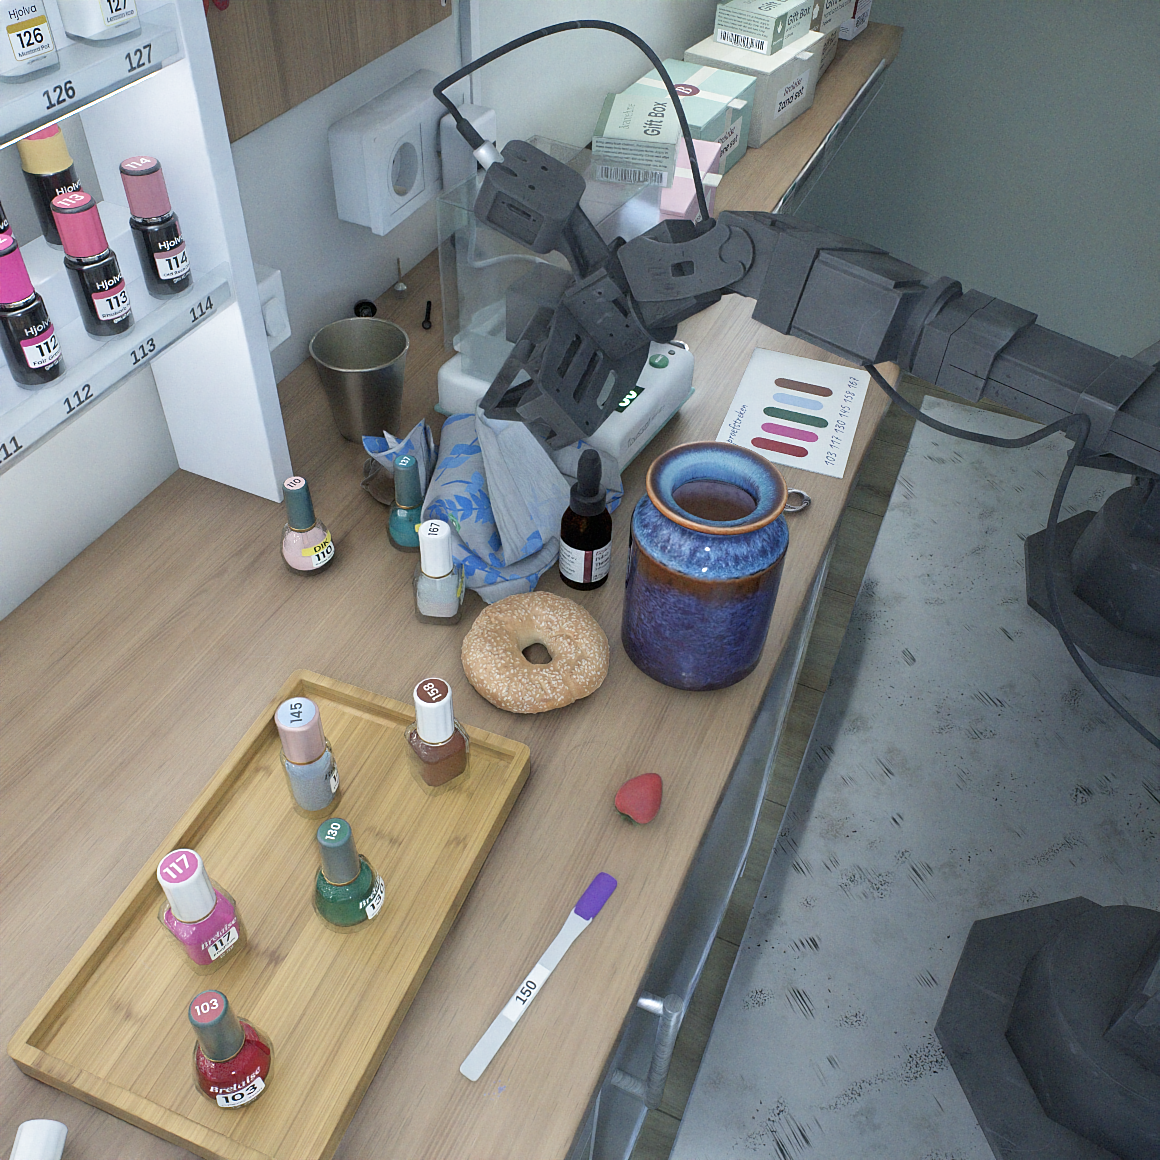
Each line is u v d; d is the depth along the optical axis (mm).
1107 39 1931
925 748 870
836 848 801
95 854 566
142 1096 474
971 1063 683
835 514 782
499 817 572
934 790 841
